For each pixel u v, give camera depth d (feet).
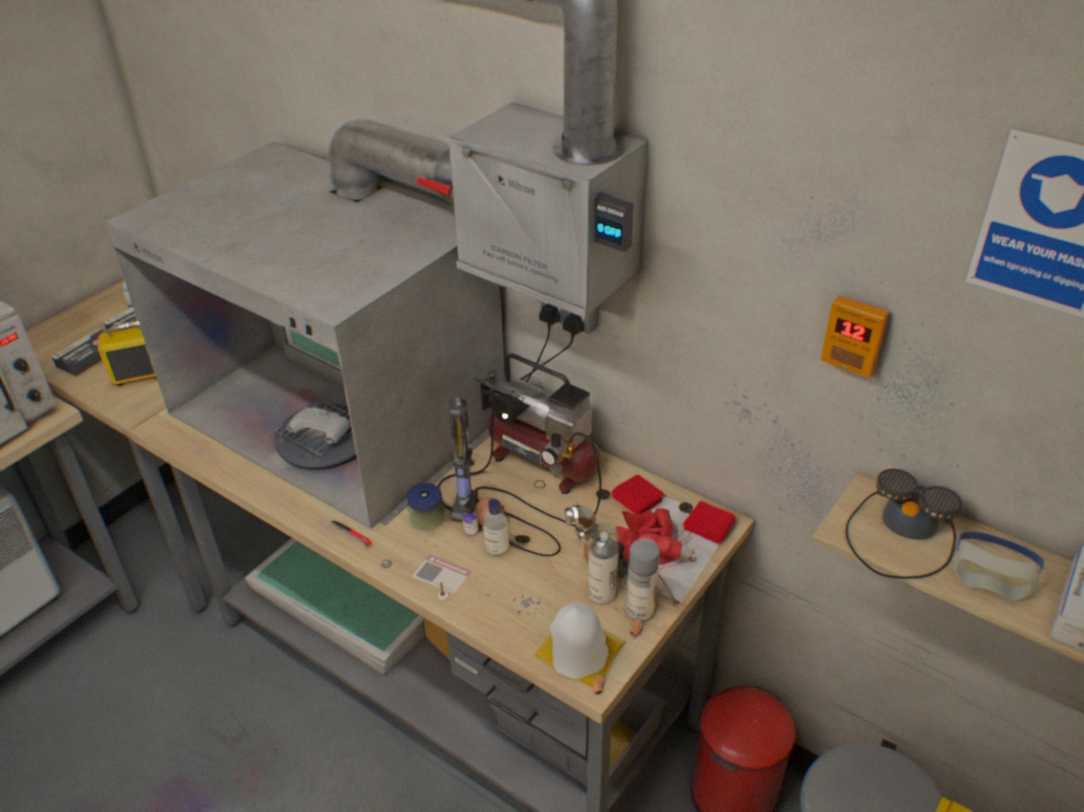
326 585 10.734
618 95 6.917
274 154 9.115
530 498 8.585
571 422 8.183
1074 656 6.192
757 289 7.101
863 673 8.602
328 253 7.770
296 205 8.370
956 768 8.550
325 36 8.316
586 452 8.415
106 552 10.784
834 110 6.056
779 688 9.403
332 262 7.667
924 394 6.751
